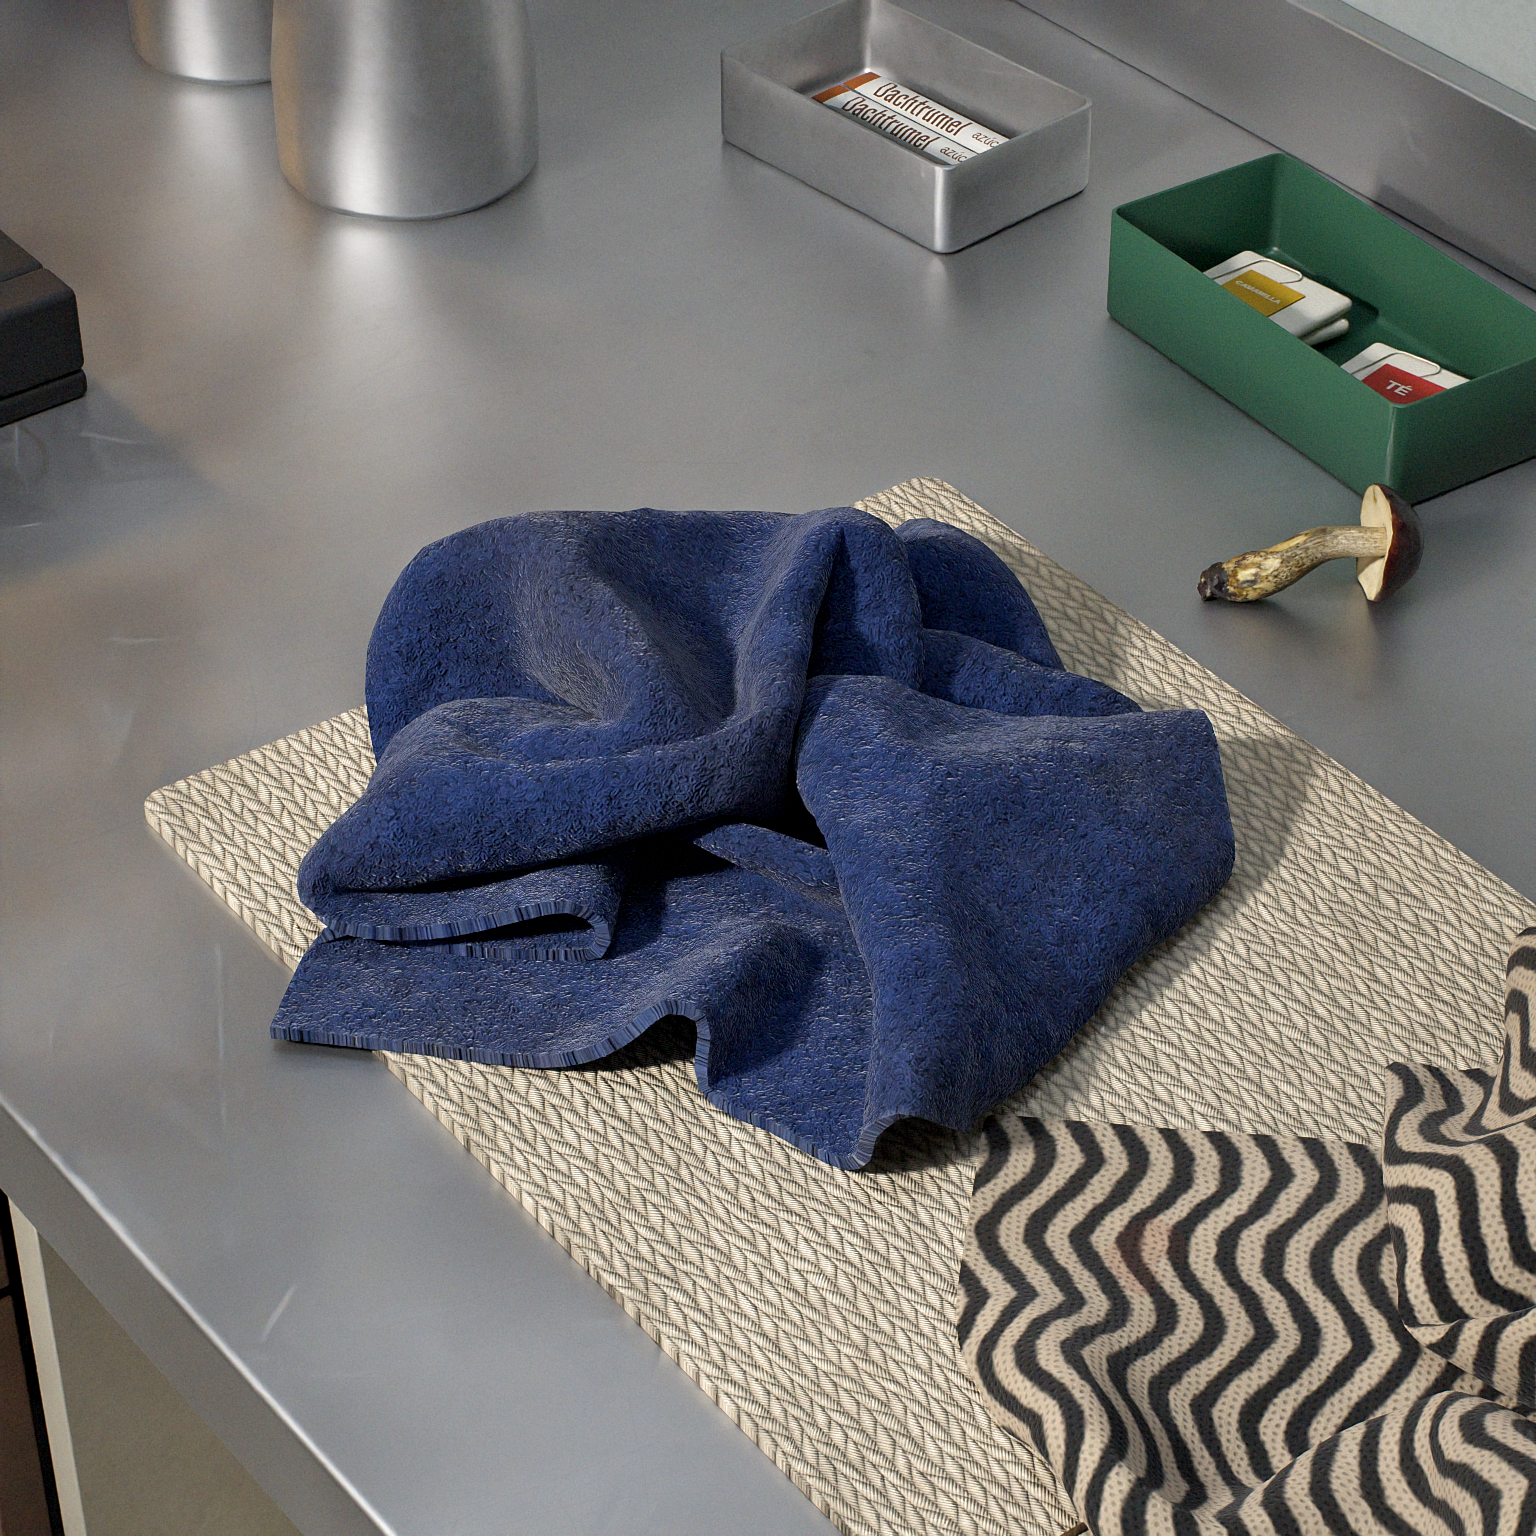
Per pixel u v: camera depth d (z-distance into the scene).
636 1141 1.009
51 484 1.260
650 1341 0.958
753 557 1.156
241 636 1.193
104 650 1.187
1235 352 1.280
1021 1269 0.966
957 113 1.445
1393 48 1.364
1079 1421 0.899
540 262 1.369
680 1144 1.008
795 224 1.390
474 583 1.119
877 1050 0.985
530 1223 0.990
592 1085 1.026
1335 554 1.194
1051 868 1.046
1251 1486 0.914
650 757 1.049
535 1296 0.970
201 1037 1.047
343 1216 0.993
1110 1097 1.021
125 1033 1.049
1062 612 1.194
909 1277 0.969
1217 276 1.328
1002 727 1.095
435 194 1.384
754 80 1.407
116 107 1.461
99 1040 1.046
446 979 1.053
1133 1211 0.985
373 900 1.064
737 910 1.075
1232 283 1.325
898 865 1.021
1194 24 1.442
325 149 1.380
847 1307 0.961
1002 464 1.266
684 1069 1.030
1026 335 1.329
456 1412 0.939
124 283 1.360
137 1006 1.057
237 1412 0.964
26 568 1.222
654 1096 1.022
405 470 1.265
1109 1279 0.963
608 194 1.407
